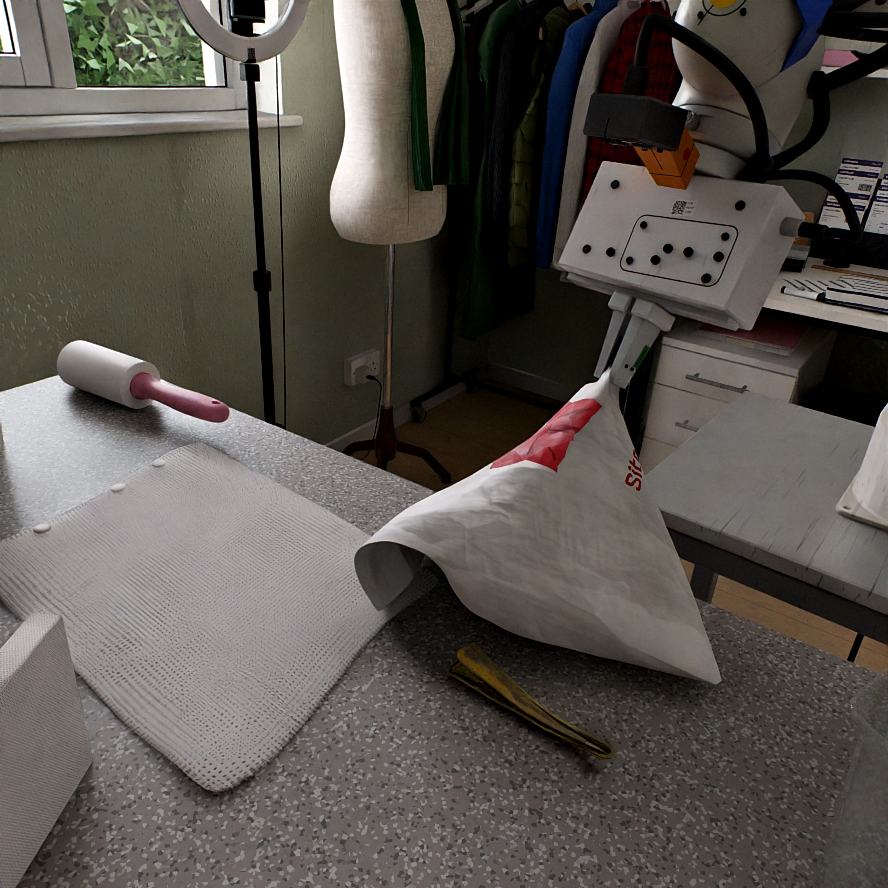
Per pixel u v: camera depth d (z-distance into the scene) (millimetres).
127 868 386
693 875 400
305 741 459
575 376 3091
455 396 3134
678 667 497
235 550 620
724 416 831
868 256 2213
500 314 2717
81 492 683
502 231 2417
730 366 2073
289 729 462
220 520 648
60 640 390
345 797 427
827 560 602
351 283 2410
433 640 541
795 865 409
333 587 579
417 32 1715
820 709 507
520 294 2828
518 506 499
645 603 499
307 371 2366
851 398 2315
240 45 1465
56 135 1506
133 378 814
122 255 1735
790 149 487
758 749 474
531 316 3107
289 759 447
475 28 2209
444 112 1897
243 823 410
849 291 1820
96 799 419
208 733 453
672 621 499
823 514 662
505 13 2193
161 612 544
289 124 1970
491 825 417
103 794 421
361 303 2481
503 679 493
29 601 552
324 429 2524
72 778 417
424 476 2546
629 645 496
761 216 471
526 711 476
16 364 1614
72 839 398
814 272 2133
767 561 613
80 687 486
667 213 513
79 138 1579
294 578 587
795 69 476
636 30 2031
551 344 3101
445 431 2848
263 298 1701
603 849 409
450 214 2741
